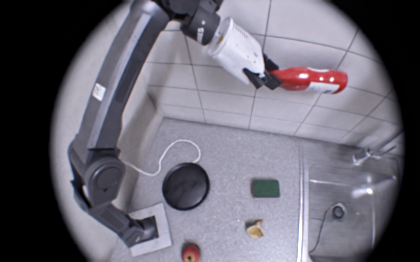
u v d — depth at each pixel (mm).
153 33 179
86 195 242
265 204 561
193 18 220
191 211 556
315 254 619
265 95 503
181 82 518
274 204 560
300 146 654
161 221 532
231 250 499
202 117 680
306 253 483
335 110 494
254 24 319
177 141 676
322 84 339
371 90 389
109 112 187
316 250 626
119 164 225
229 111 610
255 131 696
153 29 176
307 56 359
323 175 702
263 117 605
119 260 480
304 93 463
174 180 590
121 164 230
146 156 677
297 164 624
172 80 516
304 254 482
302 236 507
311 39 320
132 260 483
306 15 278
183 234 523
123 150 529
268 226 529
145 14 159
